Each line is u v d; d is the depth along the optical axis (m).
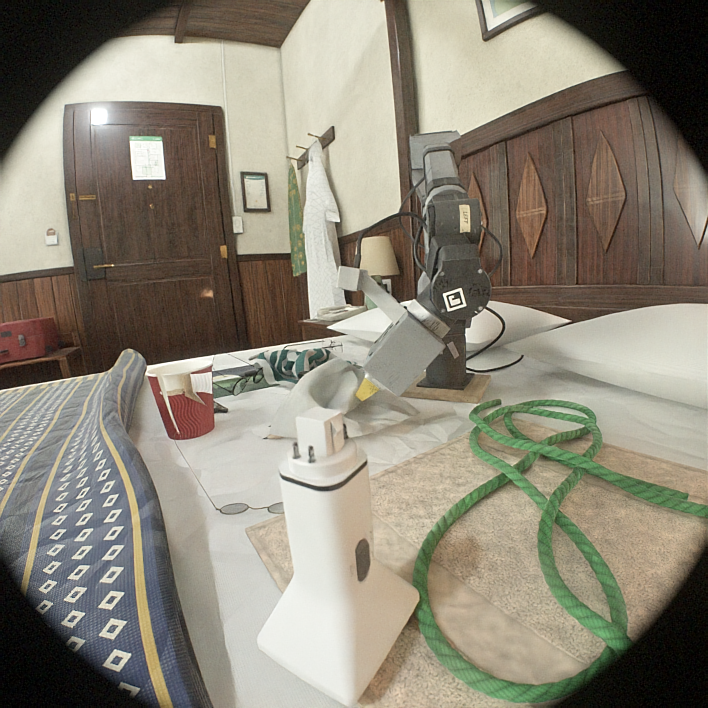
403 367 0.394
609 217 0.804
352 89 1.786
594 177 0.813
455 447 0.375
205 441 0.451
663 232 0.705
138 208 2.203
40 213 1.950
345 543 0.137
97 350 2.209
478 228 0.376
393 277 1.772
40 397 0.703
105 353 2.234
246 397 0.635
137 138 2.120
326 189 2.033
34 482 0.330
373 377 0.405
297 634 0.145
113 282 2.203
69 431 0.478
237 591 0.210
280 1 1.949
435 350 0.384
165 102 2.167
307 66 2.171
